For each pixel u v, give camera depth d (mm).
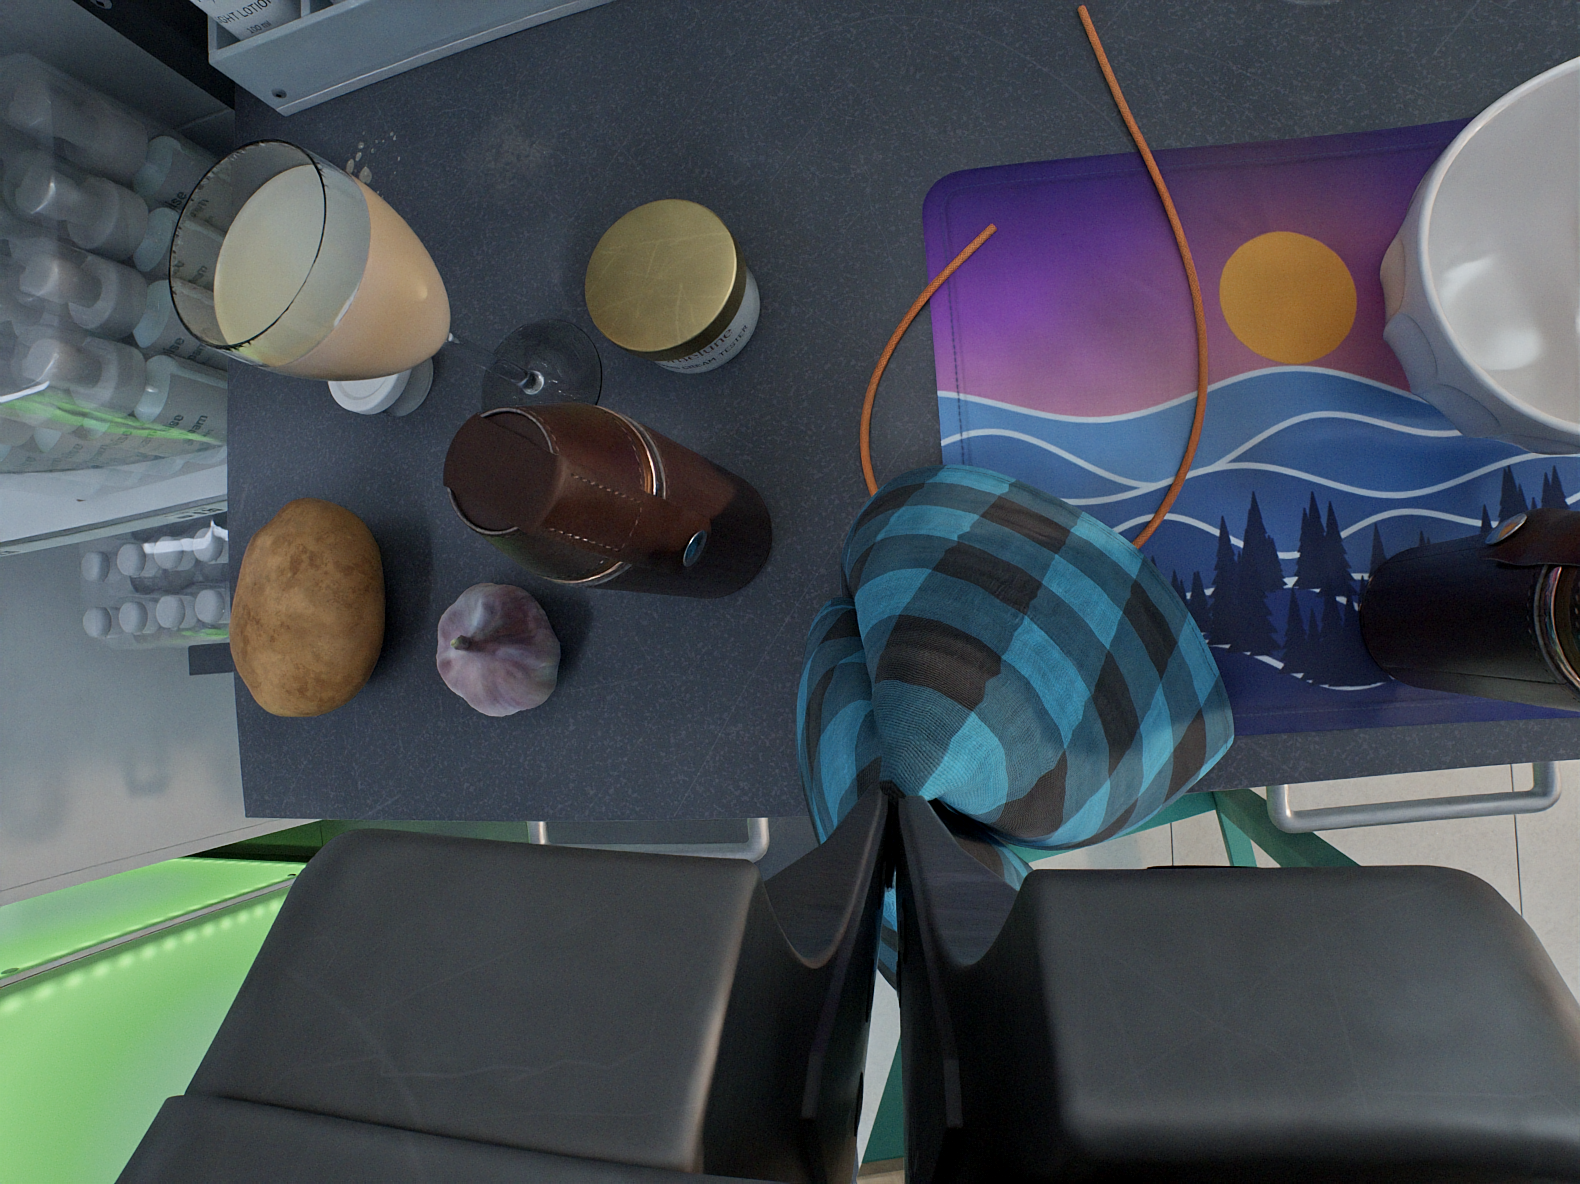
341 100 423
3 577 901
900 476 315
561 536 213
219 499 587
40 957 959
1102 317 325
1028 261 332
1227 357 313
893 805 130
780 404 358
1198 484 315
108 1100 985
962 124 341
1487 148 245
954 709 152
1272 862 1130
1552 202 266
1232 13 314
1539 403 272
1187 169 317
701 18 371
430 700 396
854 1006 81
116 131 446
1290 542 306
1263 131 311
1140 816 263
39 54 471
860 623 208
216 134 555
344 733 409
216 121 542
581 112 385
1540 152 252
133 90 503
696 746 364
